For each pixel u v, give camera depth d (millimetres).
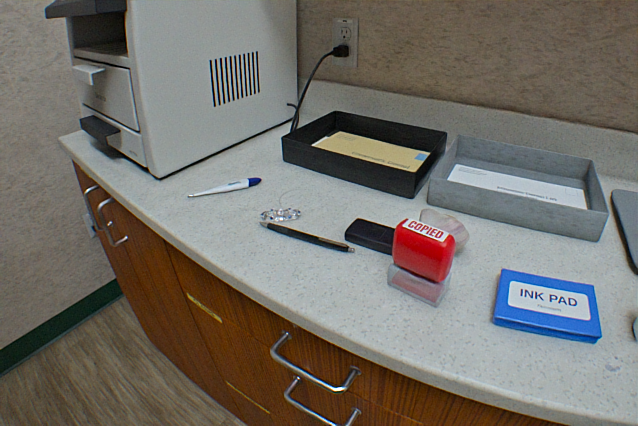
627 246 380
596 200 451
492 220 456
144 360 865
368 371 310
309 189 522
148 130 465
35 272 782
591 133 565
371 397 327
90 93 562
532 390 212
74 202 934
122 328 962
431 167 575
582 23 541
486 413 255
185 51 506
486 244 405
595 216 387
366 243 392
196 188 492
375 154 643
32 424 516
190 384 827
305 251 383
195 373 697
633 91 527
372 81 761
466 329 280
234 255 361
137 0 409
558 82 588
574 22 547
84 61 543
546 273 348
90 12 380
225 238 388
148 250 511
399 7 687
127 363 833
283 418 501
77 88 609
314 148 563
